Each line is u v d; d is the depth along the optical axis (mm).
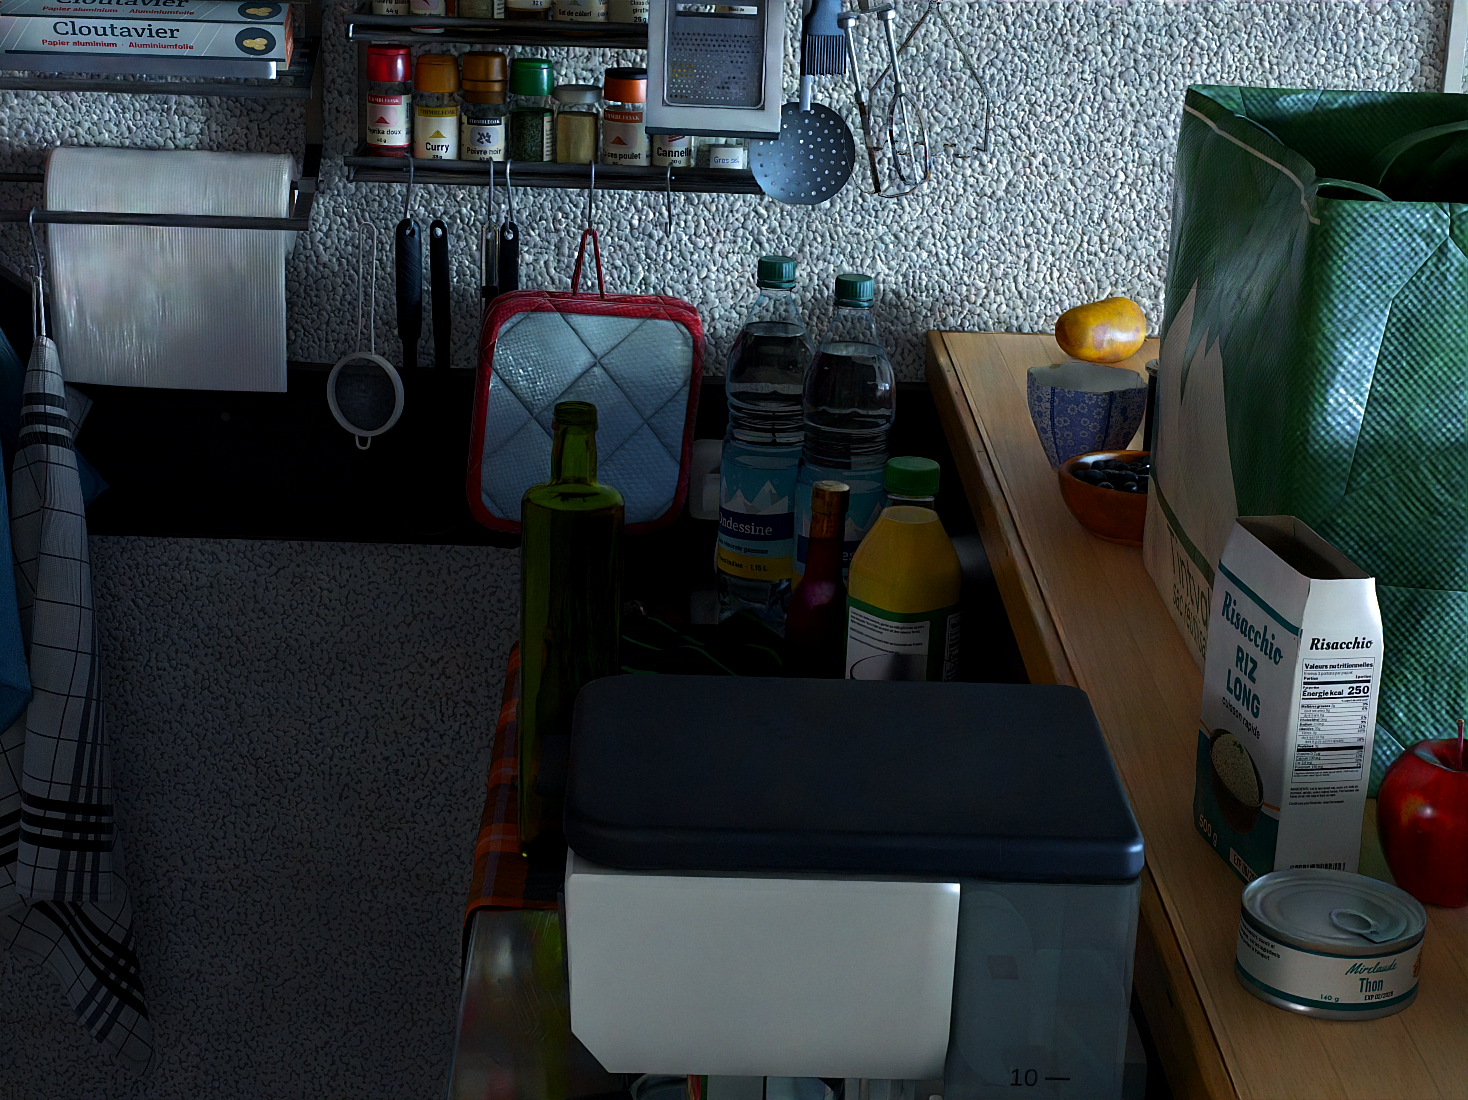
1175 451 1698
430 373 2547
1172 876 1402
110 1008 2592
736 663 2218
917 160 2501
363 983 2744
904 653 2021
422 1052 2769
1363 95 1794
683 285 2533
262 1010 2751
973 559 2254
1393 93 1798
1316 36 2473
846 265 2530
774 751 1223
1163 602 1817
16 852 2524
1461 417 1444
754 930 1152
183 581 2611
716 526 2596
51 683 2430
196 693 2646
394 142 2402
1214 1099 1184
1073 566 1884
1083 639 1742
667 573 2506
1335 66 2482
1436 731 1497
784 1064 1187
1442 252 1417
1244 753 1386
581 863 1155
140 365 2439
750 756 1216
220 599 2617
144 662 2635
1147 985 1343
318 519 2586
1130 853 1144
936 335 2525
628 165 2388
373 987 2746
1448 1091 1196
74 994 2603
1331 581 1318
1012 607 1887
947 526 2461
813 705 1279
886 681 1312
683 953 1155
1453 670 1485
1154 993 1324
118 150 2414
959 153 2500
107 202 2391
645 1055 1182
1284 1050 1227
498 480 2427
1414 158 1806
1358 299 1420
